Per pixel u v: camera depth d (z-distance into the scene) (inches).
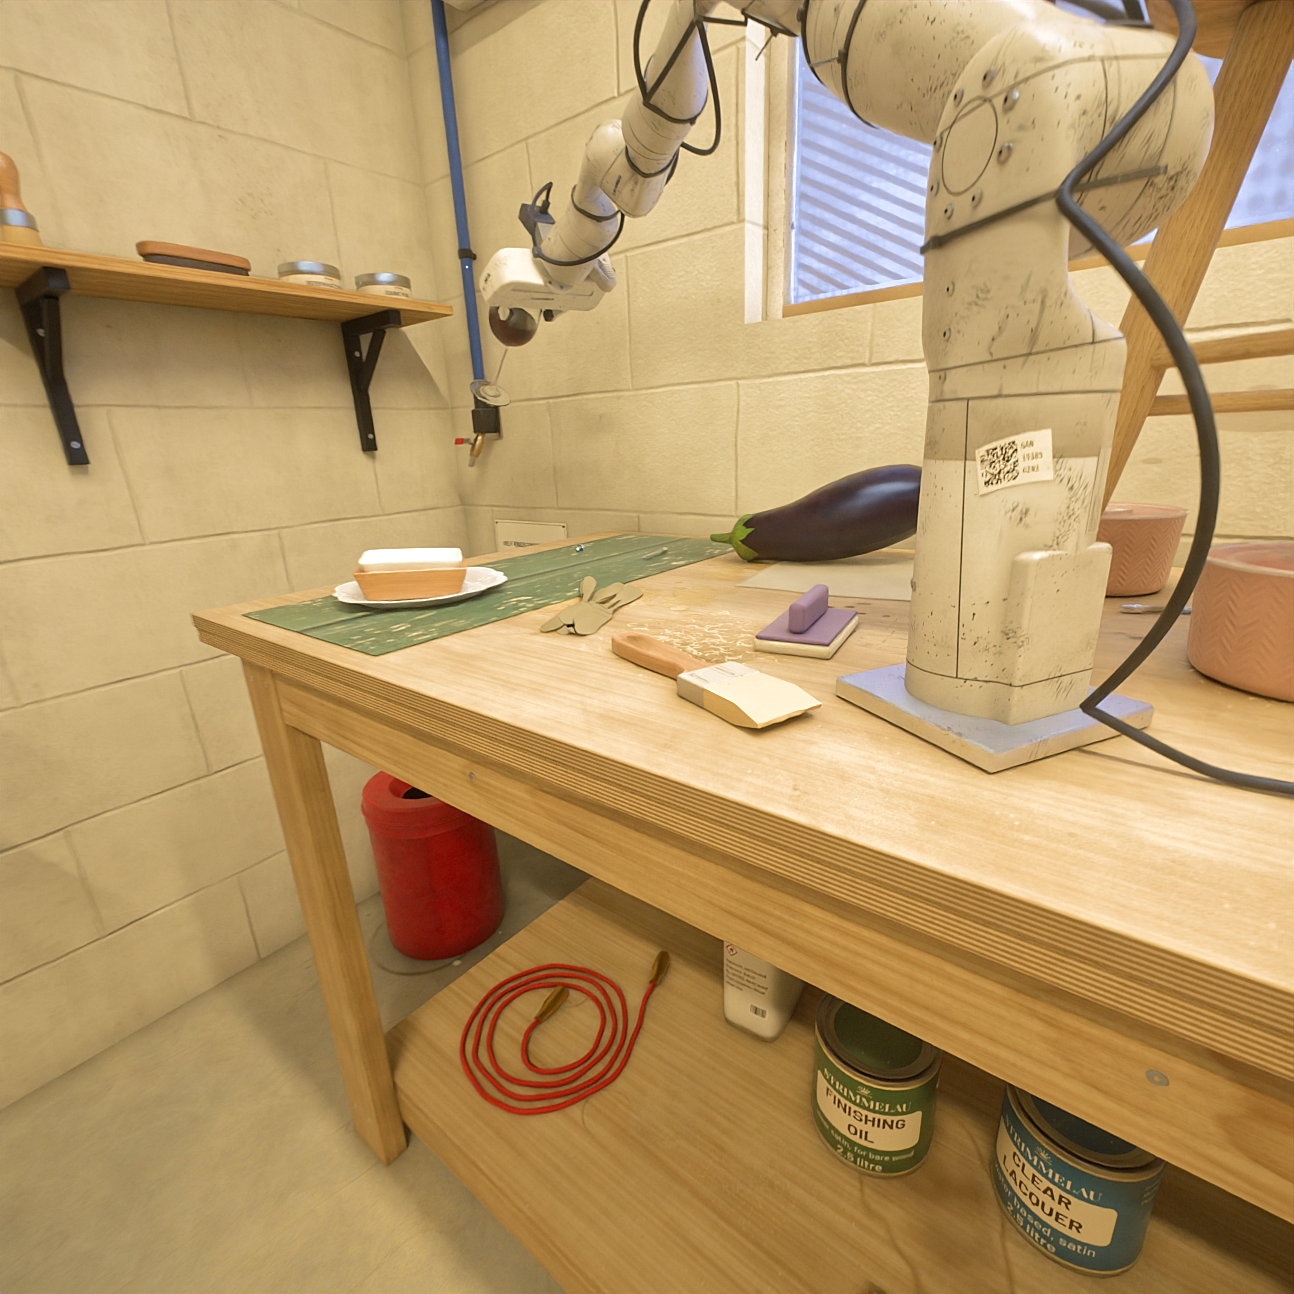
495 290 37.67
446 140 51.40
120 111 40.78
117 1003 48.49
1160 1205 31.01
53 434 40.79
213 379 46.84
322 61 48.93
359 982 35.90
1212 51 16.92
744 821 13.06
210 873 52.04
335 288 46.76
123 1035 49.13
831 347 38.88
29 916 43.70
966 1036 12.63
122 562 44.49
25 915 43.53
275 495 51.25
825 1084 33.20
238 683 51.38
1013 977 11.72
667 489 48.93
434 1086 38.39
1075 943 9.70
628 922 50.69
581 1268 29.73
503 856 68.83
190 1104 43.93
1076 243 12.91
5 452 39.28
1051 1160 27.93
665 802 14.33
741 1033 40.88
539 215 38.73
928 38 15.25
